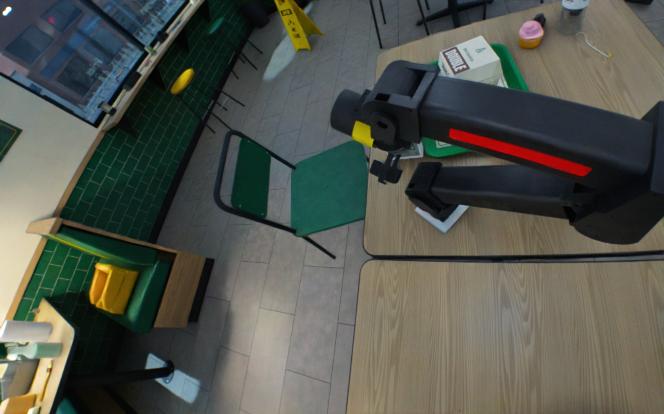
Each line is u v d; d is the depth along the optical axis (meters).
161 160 2.574
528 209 0.275
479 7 1.767
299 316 1.370
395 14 2.229
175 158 2.721
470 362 0.383
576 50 0.517
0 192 1.419
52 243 1.683
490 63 0.519
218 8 3.345
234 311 1.596
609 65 0.466
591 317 0.331
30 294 1.516
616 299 0.324
